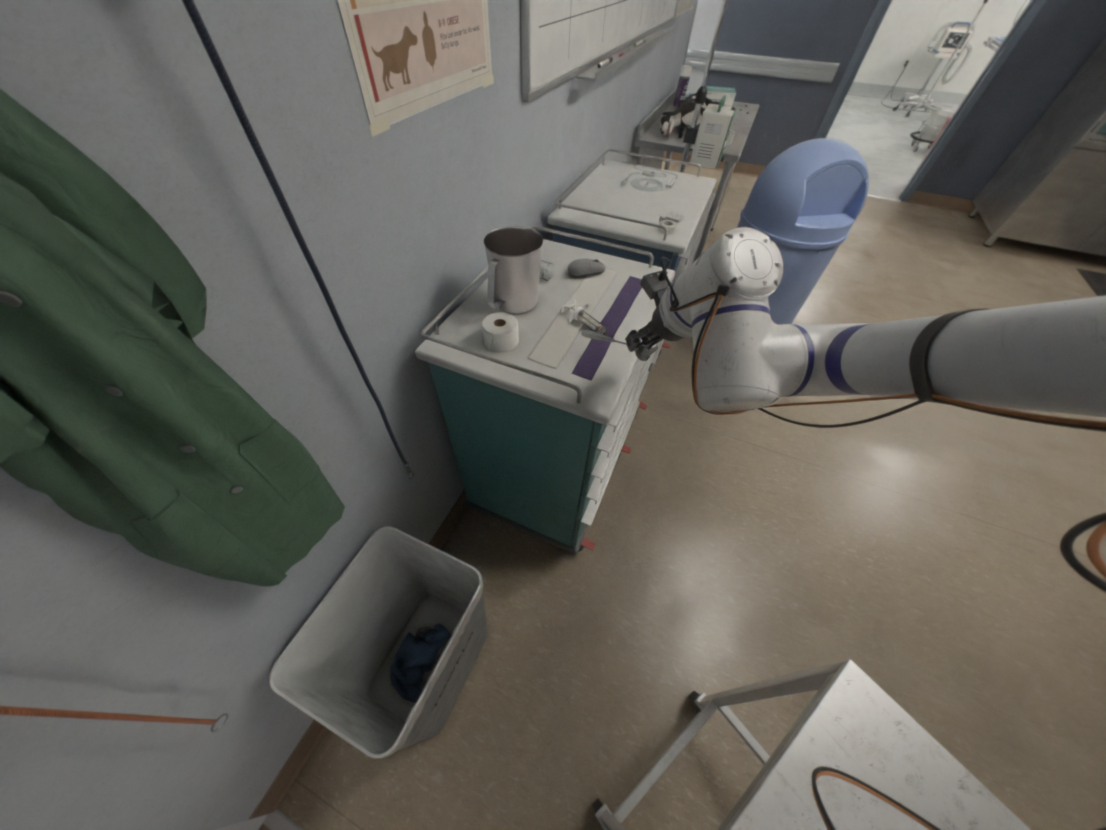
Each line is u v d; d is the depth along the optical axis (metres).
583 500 1.160
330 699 1.006
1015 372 0.303
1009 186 3.173
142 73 0.422
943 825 0.537
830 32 3.261
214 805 0.900
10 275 0.336
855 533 1.668
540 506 1.310
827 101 3.546
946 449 1.951
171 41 0.434
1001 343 0.312
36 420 0.384
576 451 0.990
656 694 1.303
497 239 0.990
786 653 1.384
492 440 1.130
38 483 0.427
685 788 1.161
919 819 0.458
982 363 0.324
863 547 1.630
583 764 1.191
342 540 1.010
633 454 1.903
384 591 1.203
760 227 1.781
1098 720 1.278
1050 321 0.288
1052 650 1.403
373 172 0.729
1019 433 2.023
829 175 1.604
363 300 0.809
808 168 1.595
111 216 0.409
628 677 1.332
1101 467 1.899
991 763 1.207
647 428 2.004
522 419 0.990
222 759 0.875
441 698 1.043
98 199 0.396
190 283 0.492
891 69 6.050
